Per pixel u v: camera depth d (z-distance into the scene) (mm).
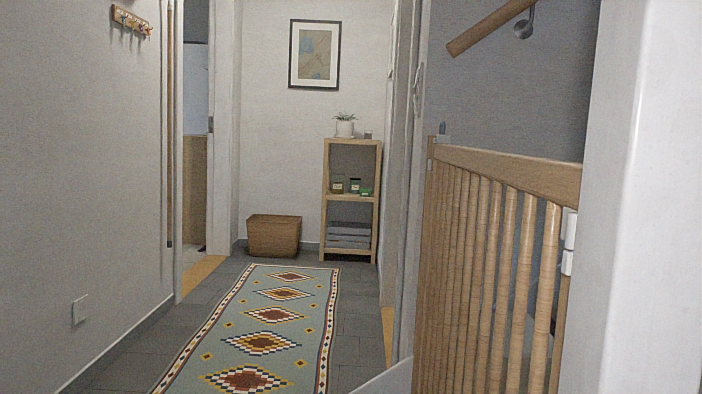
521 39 1314
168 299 2553
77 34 1649
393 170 2659
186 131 5523
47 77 1505
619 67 344
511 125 1344
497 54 1321
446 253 1087
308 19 3750
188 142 3892
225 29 3469
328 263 3629
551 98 1331
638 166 325
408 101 1604
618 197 336
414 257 1400
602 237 355
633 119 324
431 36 1321
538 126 1342
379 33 3767
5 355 1386
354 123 3860
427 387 1279
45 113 1505
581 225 390
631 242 332
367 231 3663
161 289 2478
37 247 1500
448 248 1085
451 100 1340
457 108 1343
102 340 1919
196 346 2155
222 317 2492
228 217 3649
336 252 3672
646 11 315
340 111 3852
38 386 1540
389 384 1430
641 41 319
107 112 1868
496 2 1304
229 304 2682
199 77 5442
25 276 1453
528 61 1321
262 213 3977
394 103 2619
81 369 1781
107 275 1932
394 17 2787
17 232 1409
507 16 1231
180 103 2549
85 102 1717
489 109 1340
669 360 342
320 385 1878
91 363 1836
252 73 3836
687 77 317
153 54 2243
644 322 339
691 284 334
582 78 1322
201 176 3924
